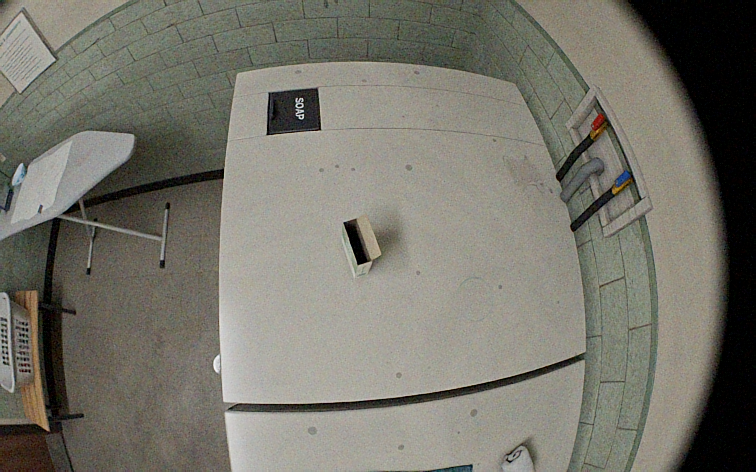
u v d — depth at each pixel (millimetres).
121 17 555
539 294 497
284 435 482
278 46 897
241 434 486
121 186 1703
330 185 565
